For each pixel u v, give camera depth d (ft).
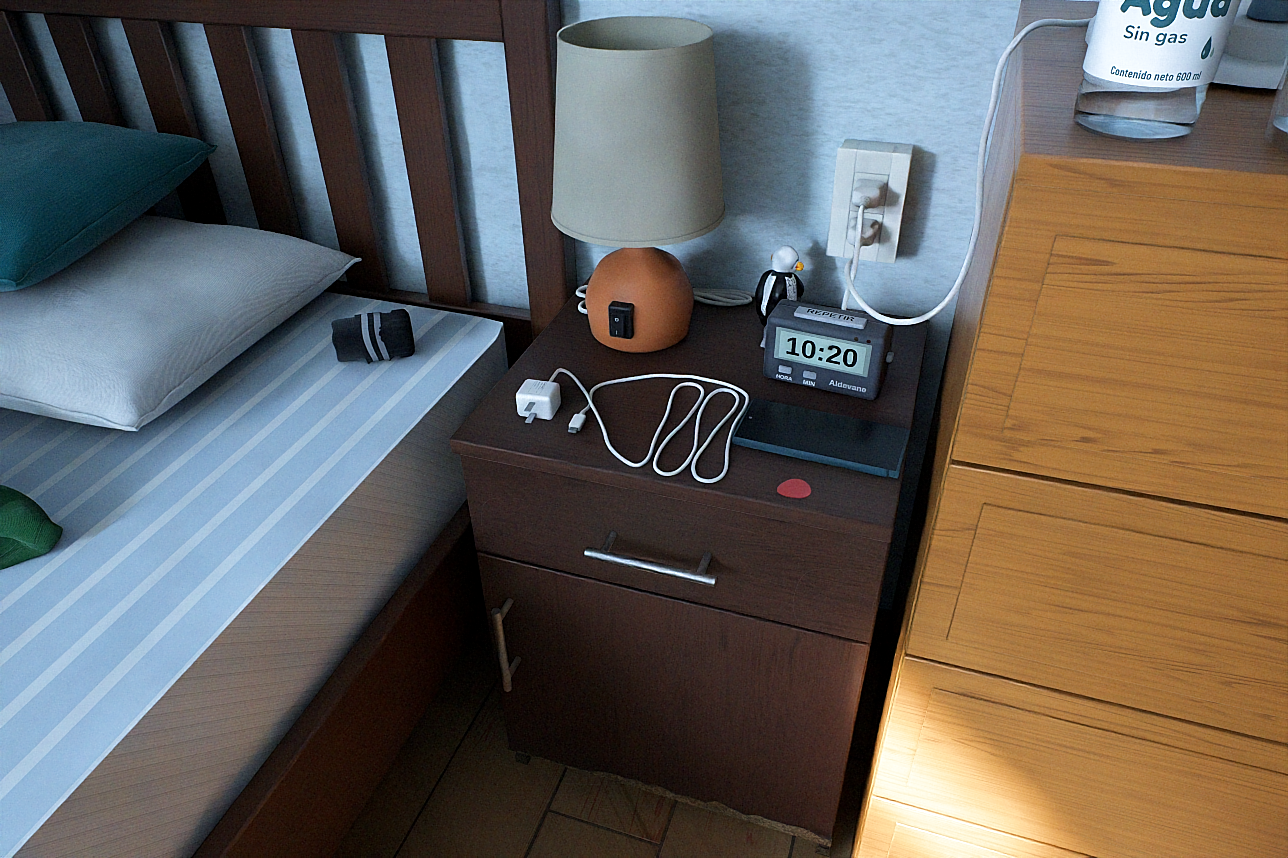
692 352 3.250
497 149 3.636
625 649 3.213
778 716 3.143
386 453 3.023
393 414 3.216
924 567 2.298
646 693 3.318
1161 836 2.520
